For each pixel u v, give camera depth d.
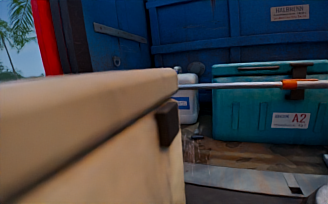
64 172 0.076
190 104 0.833
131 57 0.974
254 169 0.450
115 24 0.817
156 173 0.168
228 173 0.447
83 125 0.080
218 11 0.966
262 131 0.584
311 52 0.850
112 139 0.114
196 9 1.008
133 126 0.140
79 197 0.074
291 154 0.498
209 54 1.072
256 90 0.549
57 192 0.067
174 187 0.234
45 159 0.060
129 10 0.937
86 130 0.081
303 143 0.542
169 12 1.075
